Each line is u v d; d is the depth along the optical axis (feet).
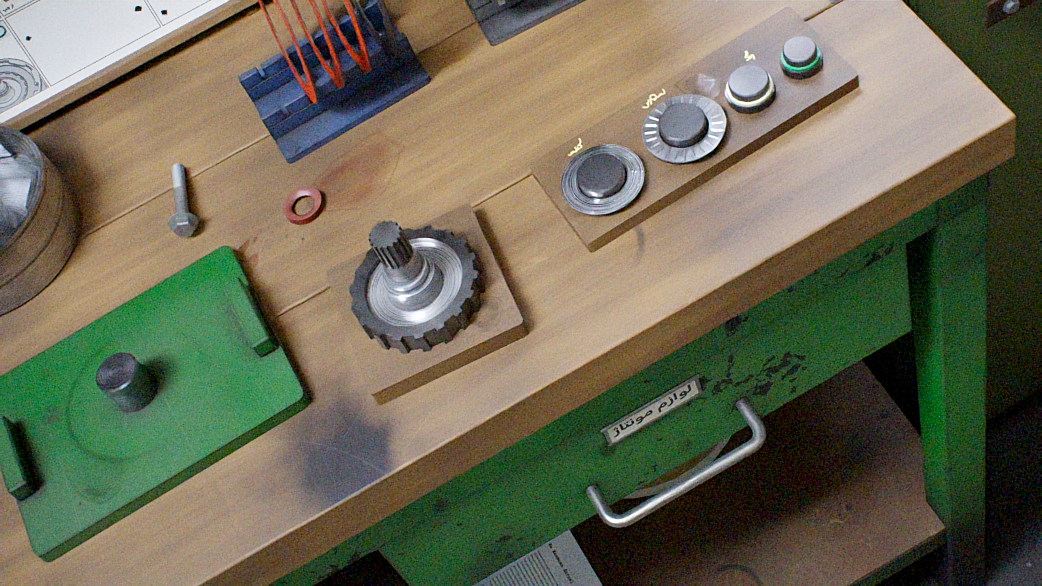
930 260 3.575
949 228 3.435
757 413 3.687
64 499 3.137
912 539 4.919
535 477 3.410
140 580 3.029
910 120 3.200
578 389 3.122
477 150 3.447
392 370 3.102
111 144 3.749
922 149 3.152
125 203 3.624
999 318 5.002
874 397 5.235
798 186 3.176
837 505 5.047
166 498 3.124
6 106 3.814
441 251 3.189
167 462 3.126
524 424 3.124
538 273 3.213
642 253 3.177
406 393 3.124
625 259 3.179
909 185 3.144
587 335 3.096
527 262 3.236
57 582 3.074
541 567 5.179
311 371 3.214
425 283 3.091
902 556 4.914
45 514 3.127
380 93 3.595
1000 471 5.727
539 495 3.479
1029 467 5.708
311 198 3.488
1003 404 5.551
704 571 5.031
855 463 5.115
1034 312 5.095
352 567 5.358
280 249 3.425
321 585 5.348
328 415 3.141
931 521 4.938
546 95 3.490
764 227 3.139
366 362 3.129
